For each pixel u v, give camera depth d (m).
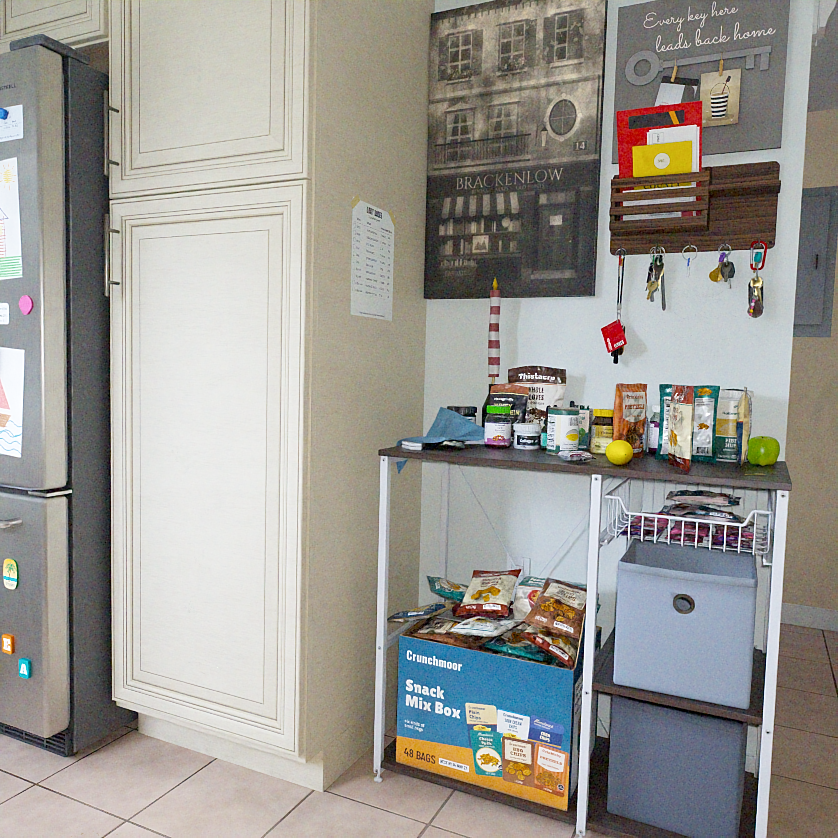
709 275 1.778
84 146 1.762
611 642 1.780
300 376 1.590
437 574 2.161
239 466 1.681
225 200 1.652
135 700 1.866
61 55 1.712
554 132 1.902
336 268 1.671
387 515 1.748
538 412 1.914
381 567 1.755
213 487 1.718
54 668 1.770
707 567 1.700
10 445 1.755
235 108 1.630
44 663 1.750
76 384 1.779
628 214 1.777
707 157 1.779
